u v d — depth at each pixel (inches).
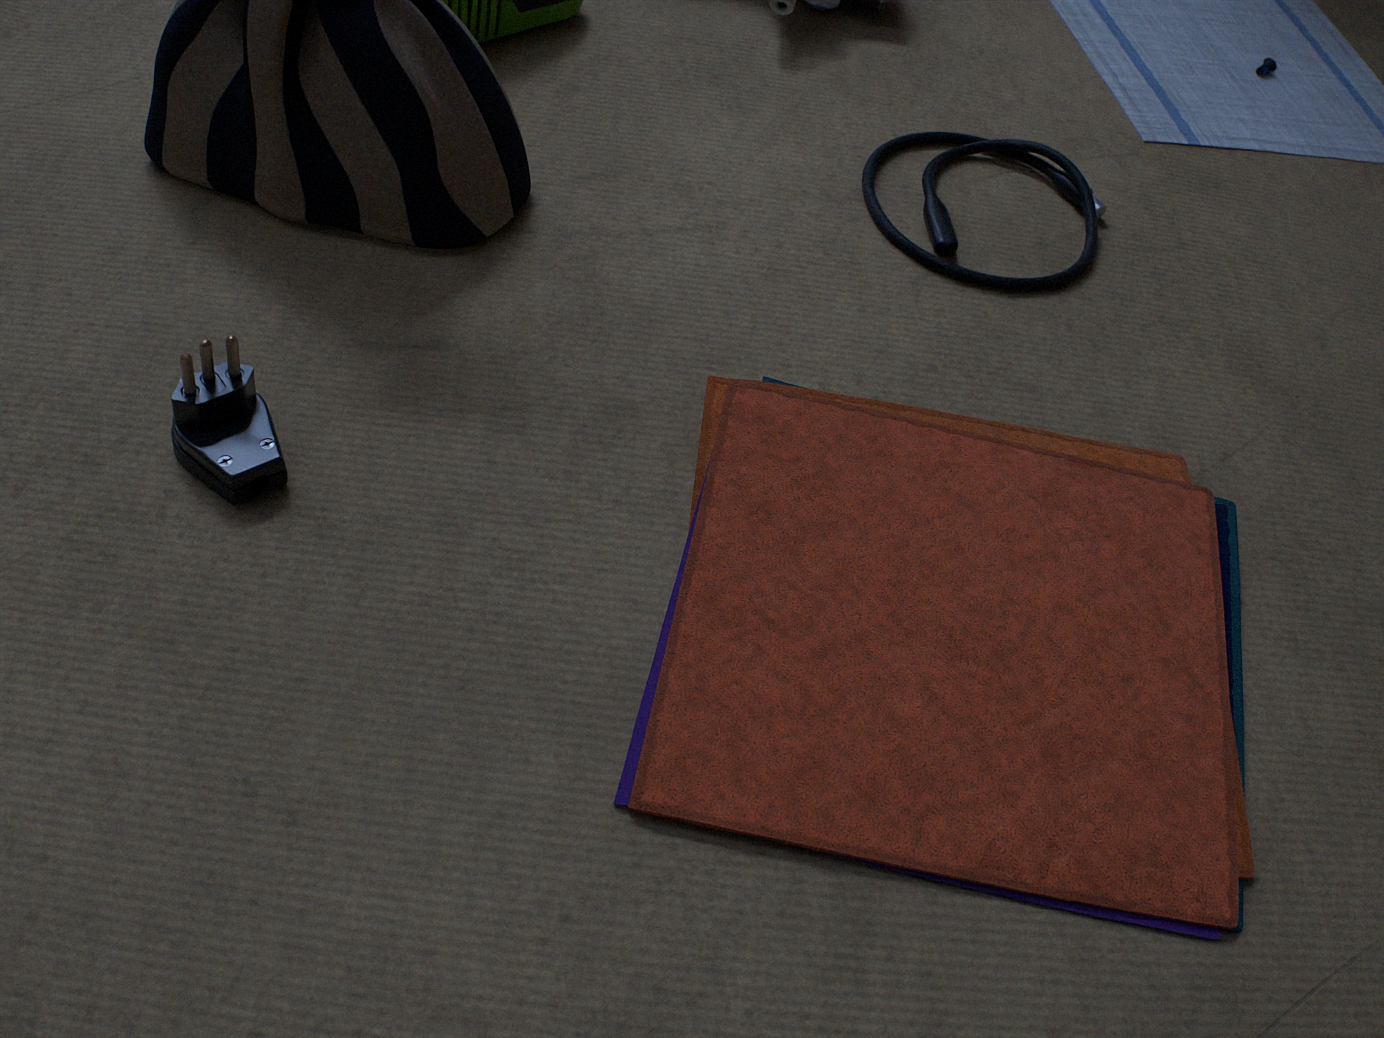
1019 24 40.09
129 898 19.87
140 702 22.03
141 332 27.31
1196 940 21.80
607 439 27.10
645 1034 19.75
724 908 21.22
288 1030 19.00
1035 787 22.99
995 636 24.90
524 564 24.92
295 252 29.40
